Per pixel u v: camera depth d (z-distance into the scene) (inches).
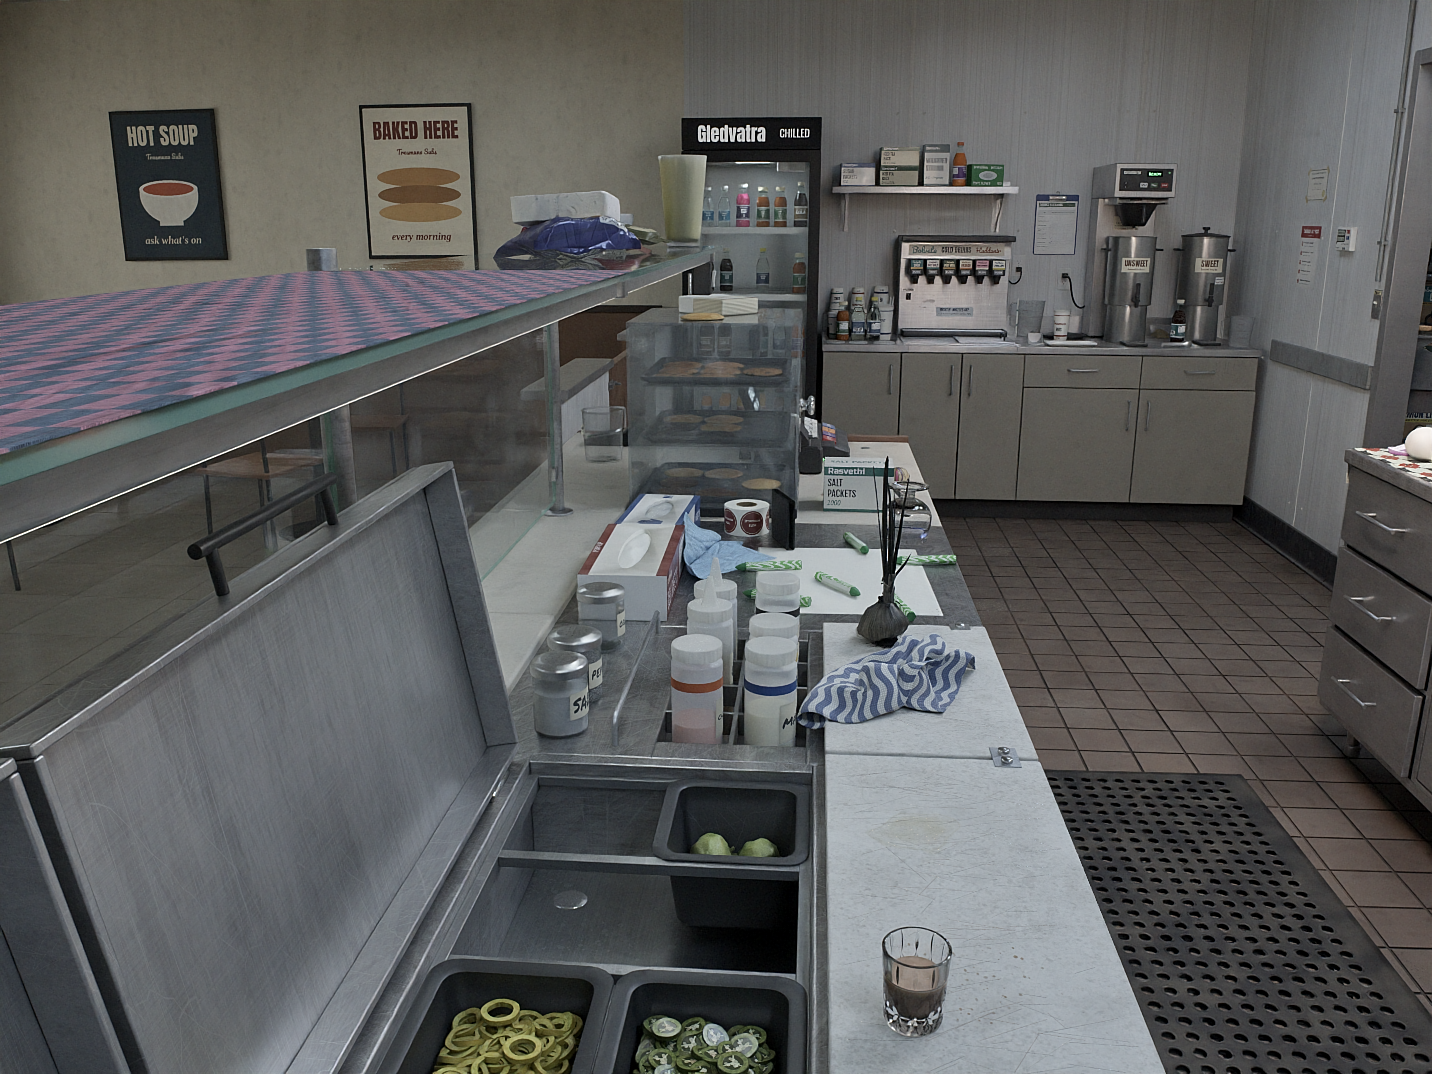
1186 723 139.96
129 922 26.94
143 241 261.44
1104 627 173.24
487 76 246.22
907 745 52.77
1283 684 151.55
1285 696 147.70
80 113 255.65
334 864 37.23
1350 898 103.38
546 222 55.75
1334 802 120.60
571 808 53.14
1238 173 238.25
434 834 45.35
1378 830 114.70
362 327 21.04
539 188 251.58
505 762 50.94
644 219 251.43
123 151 256.32
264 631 35.11
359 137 251.93
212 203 257.76
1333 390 193.20
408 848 43.00
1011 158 241.50
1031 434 229.20
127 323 22.32
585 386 141.48
